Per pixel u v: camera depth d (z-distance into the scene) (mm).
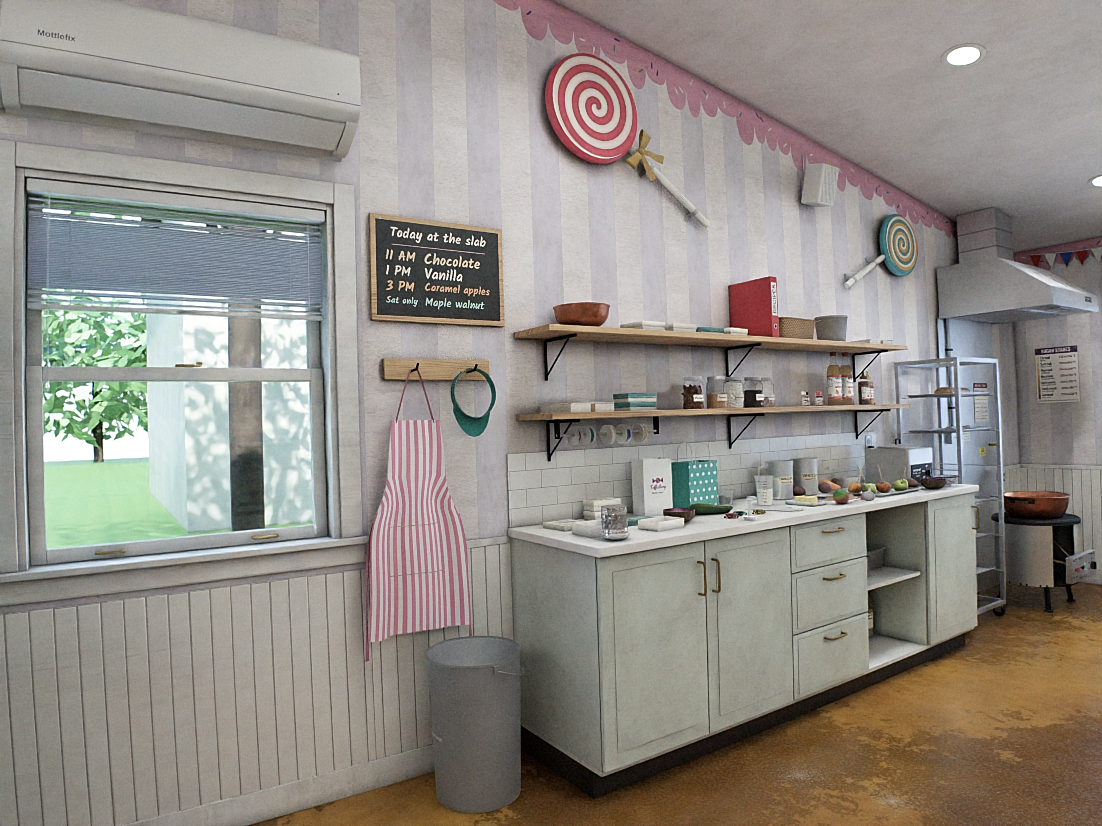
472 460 2831
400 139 2712
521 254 2990
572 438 2944
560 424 3066
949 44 3098
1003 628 4097
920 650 3509
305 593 2452
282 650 2401
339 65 2356
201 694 2255
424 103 2771
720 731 2718
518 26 3023
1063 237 5014
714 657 2684
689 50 3392
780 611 2894
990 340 5182
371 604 2504
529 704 2795
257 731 2345
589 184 3200
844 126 3915
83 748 2064
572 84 3074
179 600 2234
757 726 2905
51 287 2104
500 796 2398
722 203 3667
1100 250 4898
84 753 2065
